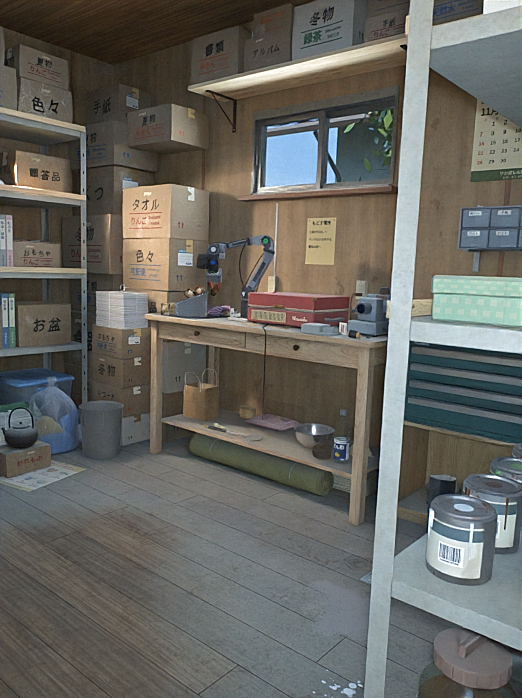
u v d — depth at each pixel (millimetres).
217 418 3321
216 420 3277
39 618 1743
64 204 3452
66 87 3445
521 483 1177
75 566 2047
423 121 874
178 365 3493
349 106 2951
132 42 3630
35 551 2141
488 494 1068
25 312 3351
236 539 2292
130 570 2033
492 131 2478
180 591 1914
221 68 3053
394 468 954
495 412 2221
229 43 3004
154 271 3430
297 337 2538
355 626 1748
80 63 3873
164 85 3749
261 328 2667
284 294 2798
